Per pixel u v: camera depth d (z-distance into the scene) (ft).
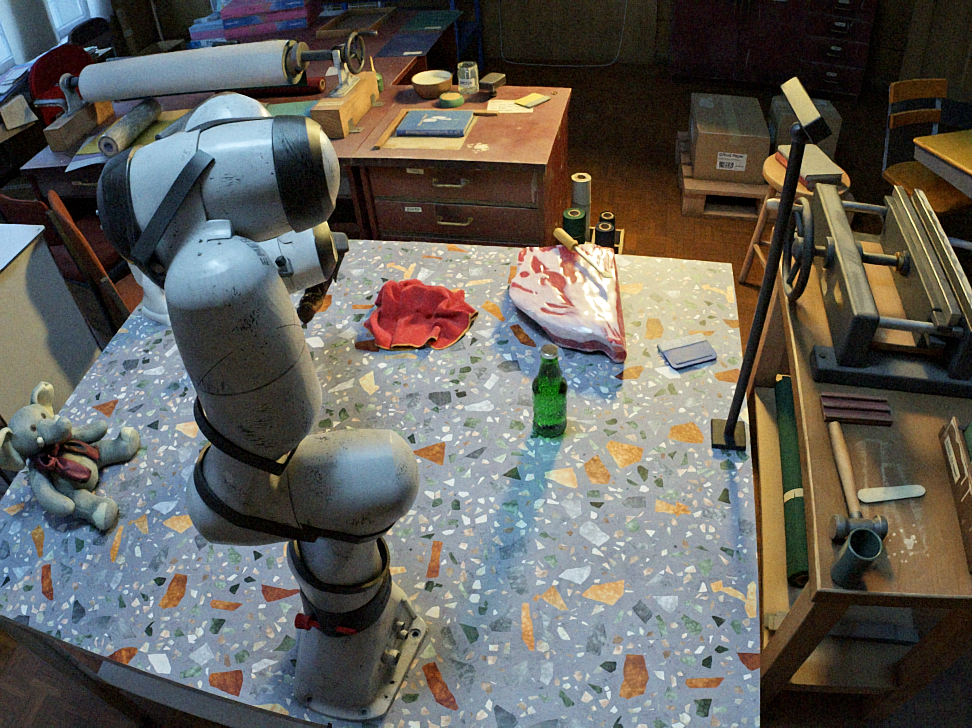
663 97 13.120
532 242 6.772
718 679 2.788
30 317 5.437
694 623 2.998
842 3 11.379
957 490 3.413
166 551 3.416
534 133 6.471
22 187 11.280
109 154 6.950
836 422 3.852
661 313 4.568
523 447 3.823
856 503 3.411
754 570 3.164
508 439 3.870
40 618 3.093
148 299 4.746
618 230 7.789
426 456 3.816
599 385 4.127
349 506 2.200
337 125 6.578
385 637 2.794
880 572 3.194
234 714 4.349
